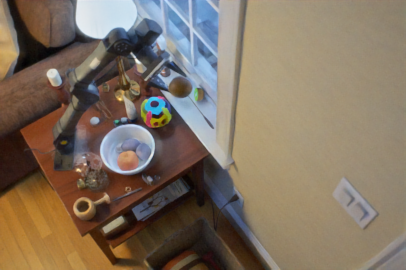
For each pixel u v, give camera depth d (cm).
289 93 112.1
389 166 92.3
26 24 194.2
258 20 106.4
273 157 141.7
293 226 158.6
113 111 193.4
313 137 113.3
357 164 102.3
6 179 230.9
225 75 136.9
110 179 178.1
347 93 91.7
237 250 223.9
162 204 216.1
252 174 166.9
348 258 133.0
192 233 213.3
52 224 231.9
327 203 126.0
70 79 151.4
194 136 186.8
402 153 86.5
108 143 181.1
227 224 229.8
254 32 111.0
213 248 218.7
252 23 109.5
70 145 181.6
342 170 109.5
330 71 92.7
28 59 211.3
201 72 185.0
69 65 197.7
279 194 154.0
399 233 102.1
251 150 154.9
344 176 110.2
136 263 221.6
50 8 180.7
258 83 123.8
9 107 190.0
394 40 73.2
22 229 230.9
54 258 223.4
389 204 99.5
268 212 174.0
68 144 176.2
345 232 125.7
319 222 137.5
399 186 92.9
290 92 111.4
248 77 127.1
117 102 195.5
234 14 111.5
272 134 133.4
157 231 229.3
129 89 193.8
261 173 158.3
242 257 222.1
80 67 149.5
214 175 213.2
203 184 212.7
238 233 225.4
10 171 228.1
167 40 196.1
